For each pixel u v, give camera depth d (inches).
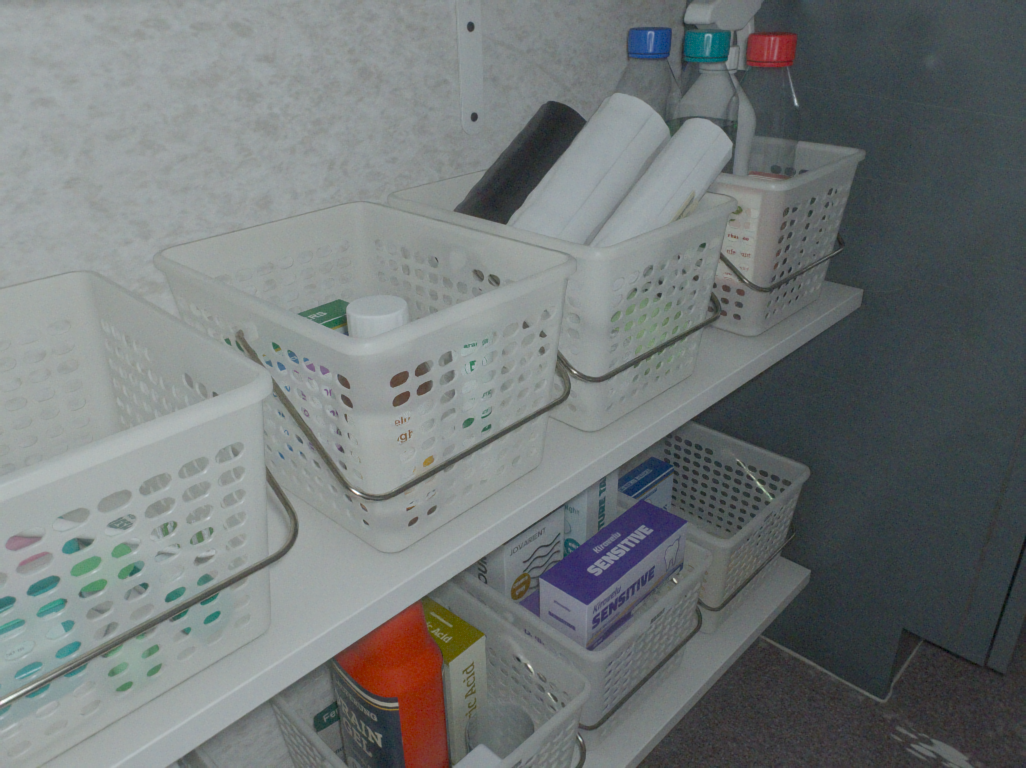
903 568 33.79
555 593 26.65
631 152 22.42
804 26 29.19
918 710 36.40
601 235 21.25
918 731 35.43
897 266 29.79
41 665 12.68
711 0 26.69
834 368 32.89
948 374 29.84
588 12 28.33
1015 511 29.84
